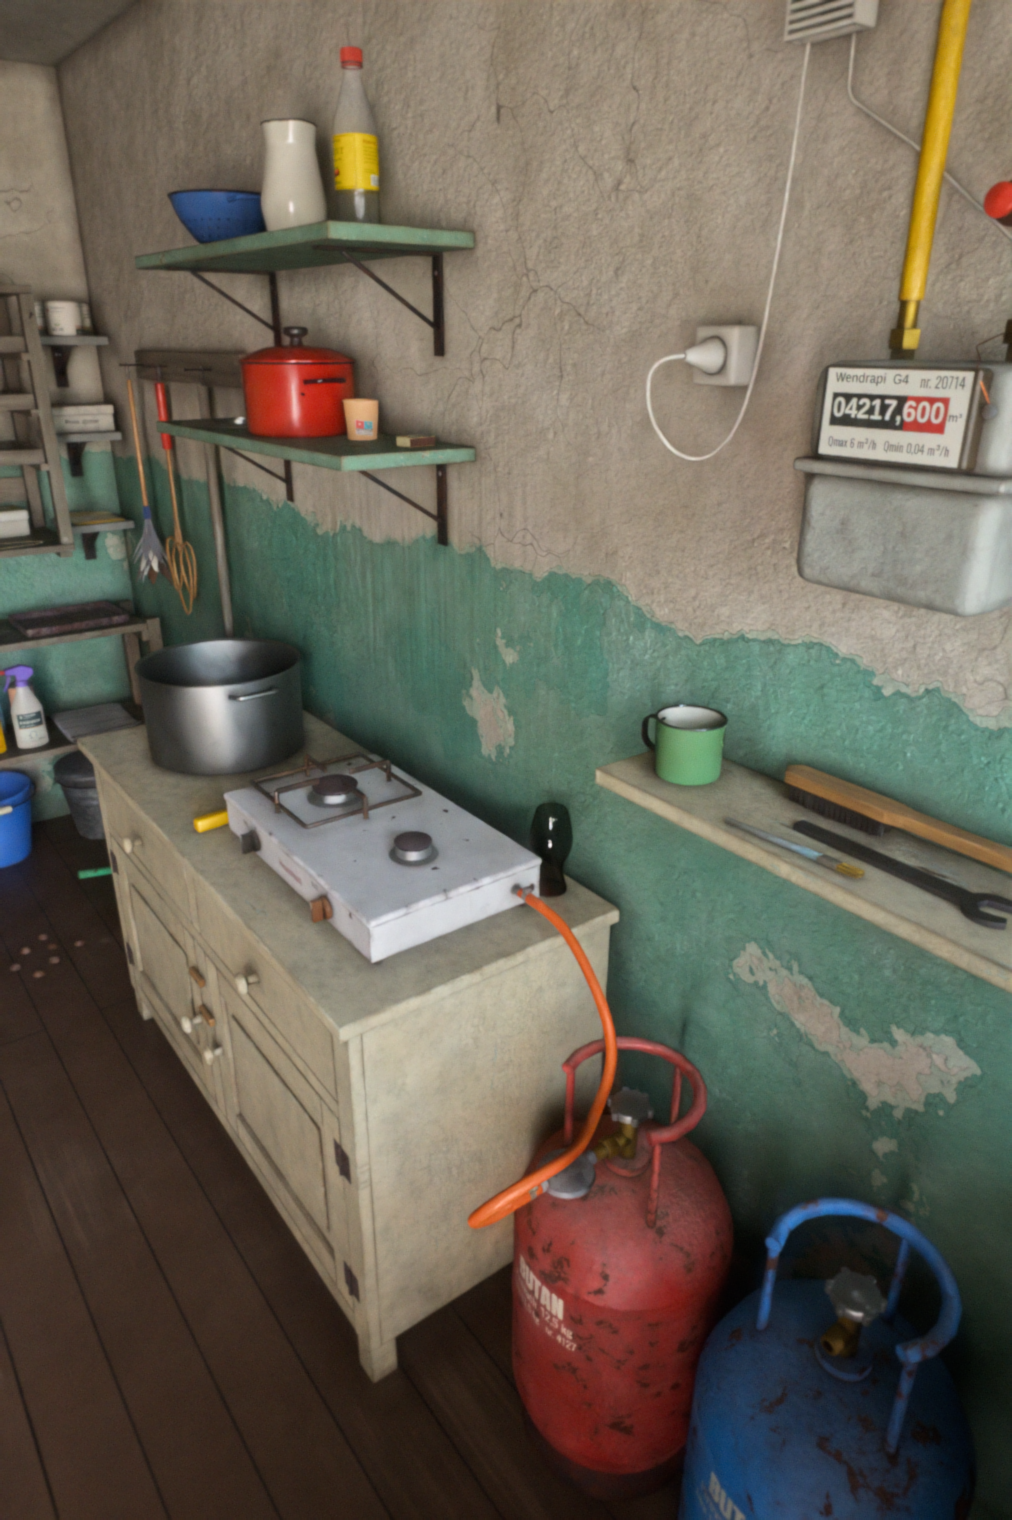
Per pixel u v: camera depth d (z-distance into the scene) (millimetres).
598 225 1227
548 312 1337
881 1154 1207
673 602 1275
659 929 1455
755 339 1070
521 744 1632
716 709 1259
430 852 1459
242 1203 1856
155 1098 2111
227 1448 1446
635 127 1146
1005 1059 1039
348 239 1310
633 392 1245
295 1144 1572
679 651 1287
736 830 1071
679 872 1390
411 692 1893
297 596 2213
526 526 1484
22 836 3040
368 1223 1399
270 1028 1522
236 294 2106
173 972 1983
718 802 1136
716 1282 1255
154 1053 2244
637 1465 1336
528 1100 1532
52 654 3169
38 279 2815
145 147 2314
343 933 1383
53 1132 2020
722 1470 1035
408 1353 1582
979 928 894
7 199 2711
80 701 3271
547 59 1232
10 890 2904
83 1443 1452
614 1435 1303
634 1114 1249
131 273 2583
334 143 1387
